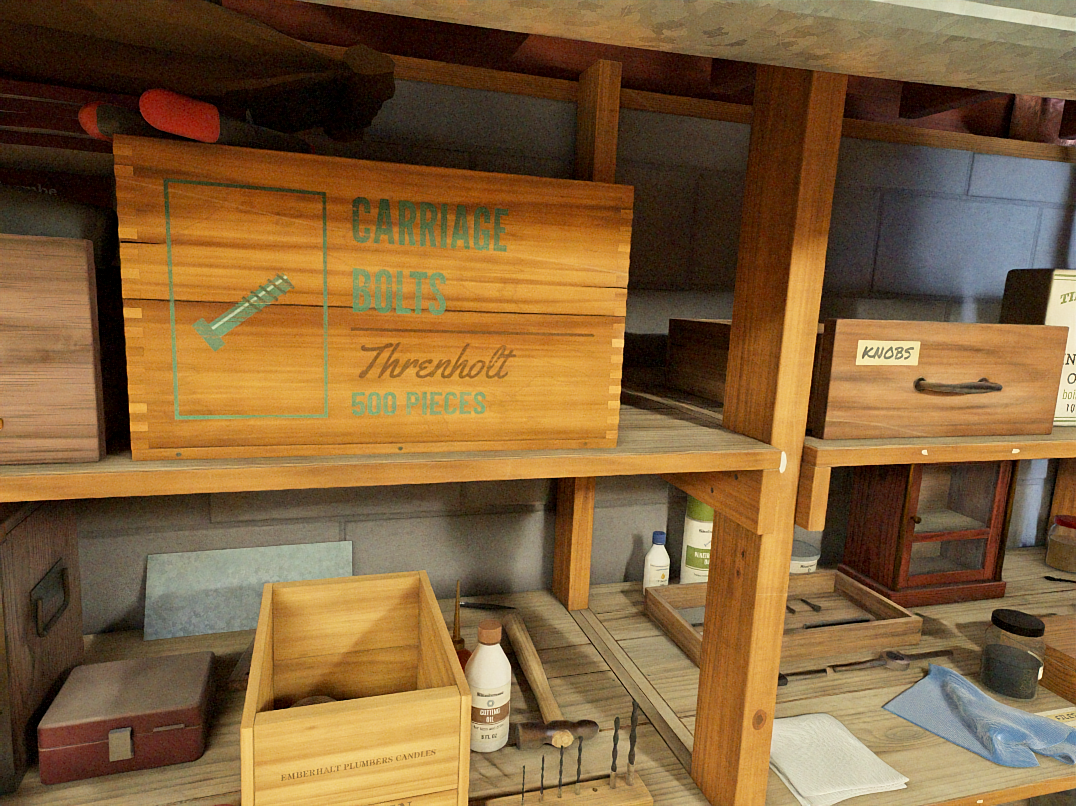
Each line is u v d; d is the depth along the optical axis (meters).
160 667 0.866
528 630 1.138
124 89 0.640
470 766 0.817
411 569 1.220
